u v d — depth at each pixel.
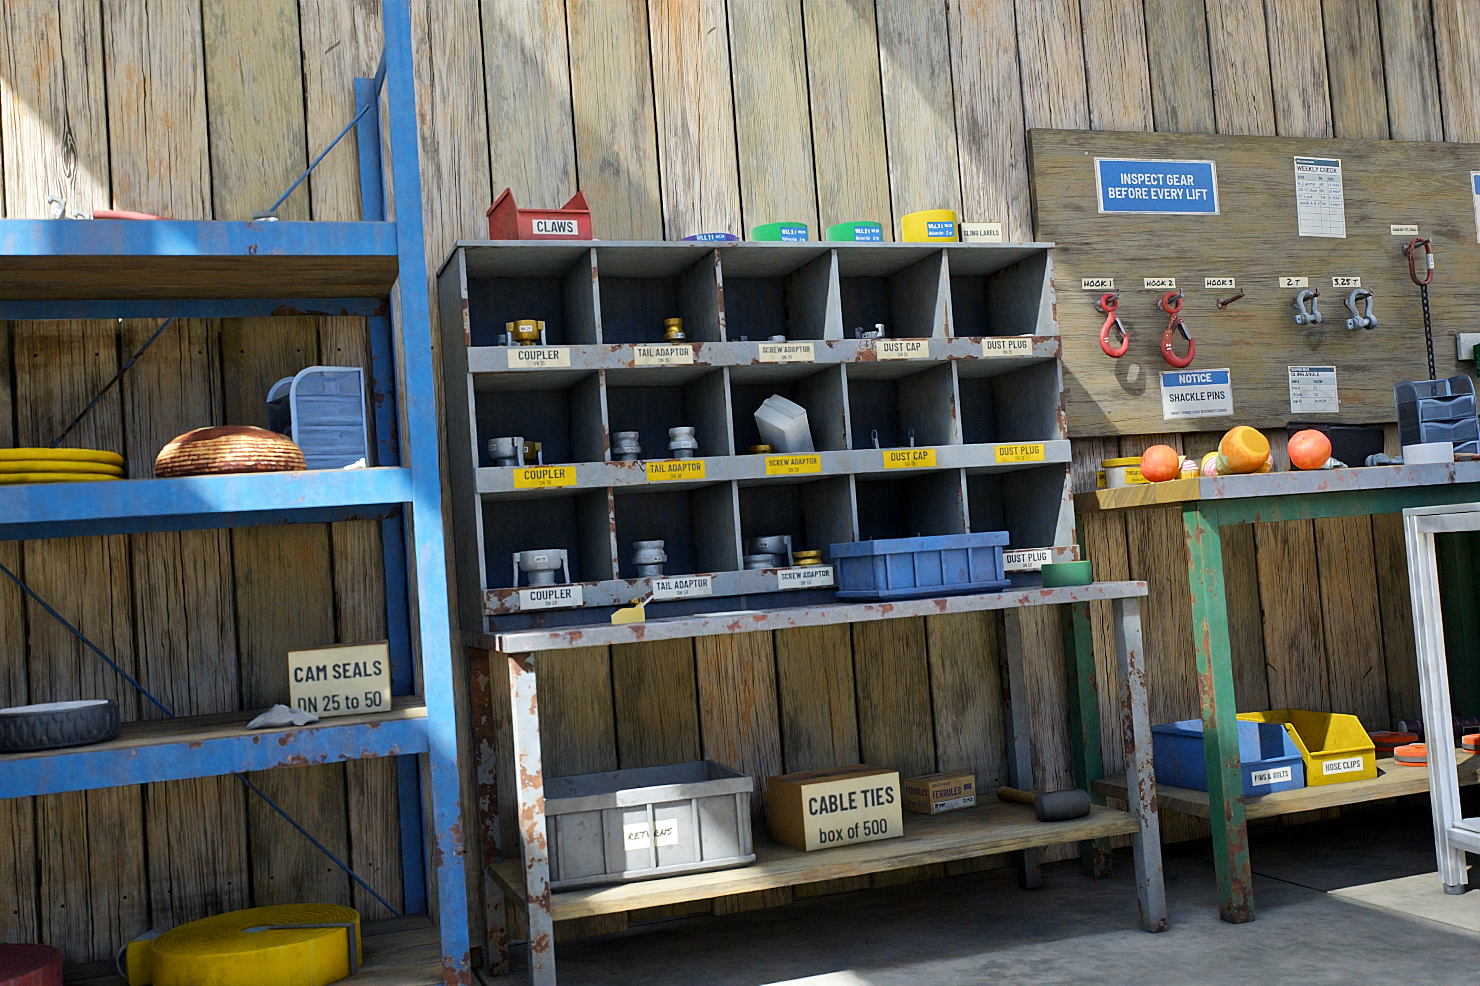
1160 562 3.595
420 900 2.930
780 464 2.930
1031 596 2.832
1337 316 3.788
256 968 2.368
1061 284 3.520
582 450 2.996
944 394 3.127
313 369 2.728
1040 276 3.218
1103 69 3.647
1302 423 3.550
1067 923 3.013
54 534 2.754
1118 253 3.580
